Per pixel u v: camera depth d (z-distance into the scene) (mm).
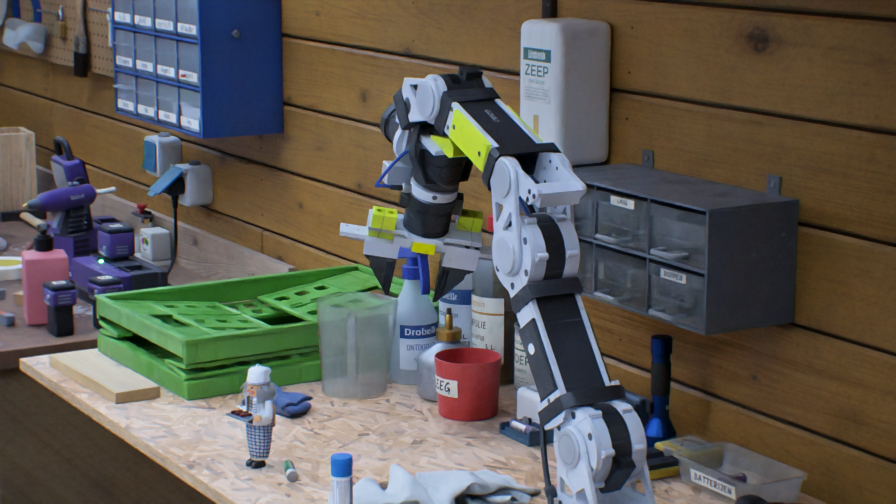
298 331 2815
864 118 2198
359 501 2231
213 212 3883
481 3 2895
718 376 2480
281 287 3173
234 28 3456
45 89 4694
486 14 2886
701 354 2506
